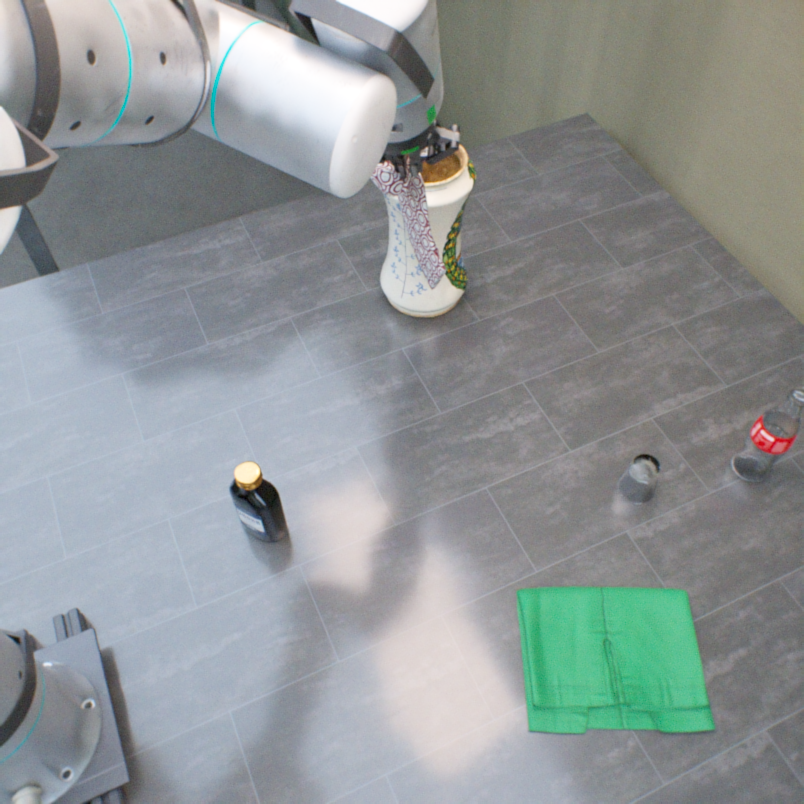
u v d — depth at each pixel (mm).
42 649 909
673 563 1002
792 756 866
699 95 1343
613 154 1490
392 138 744
